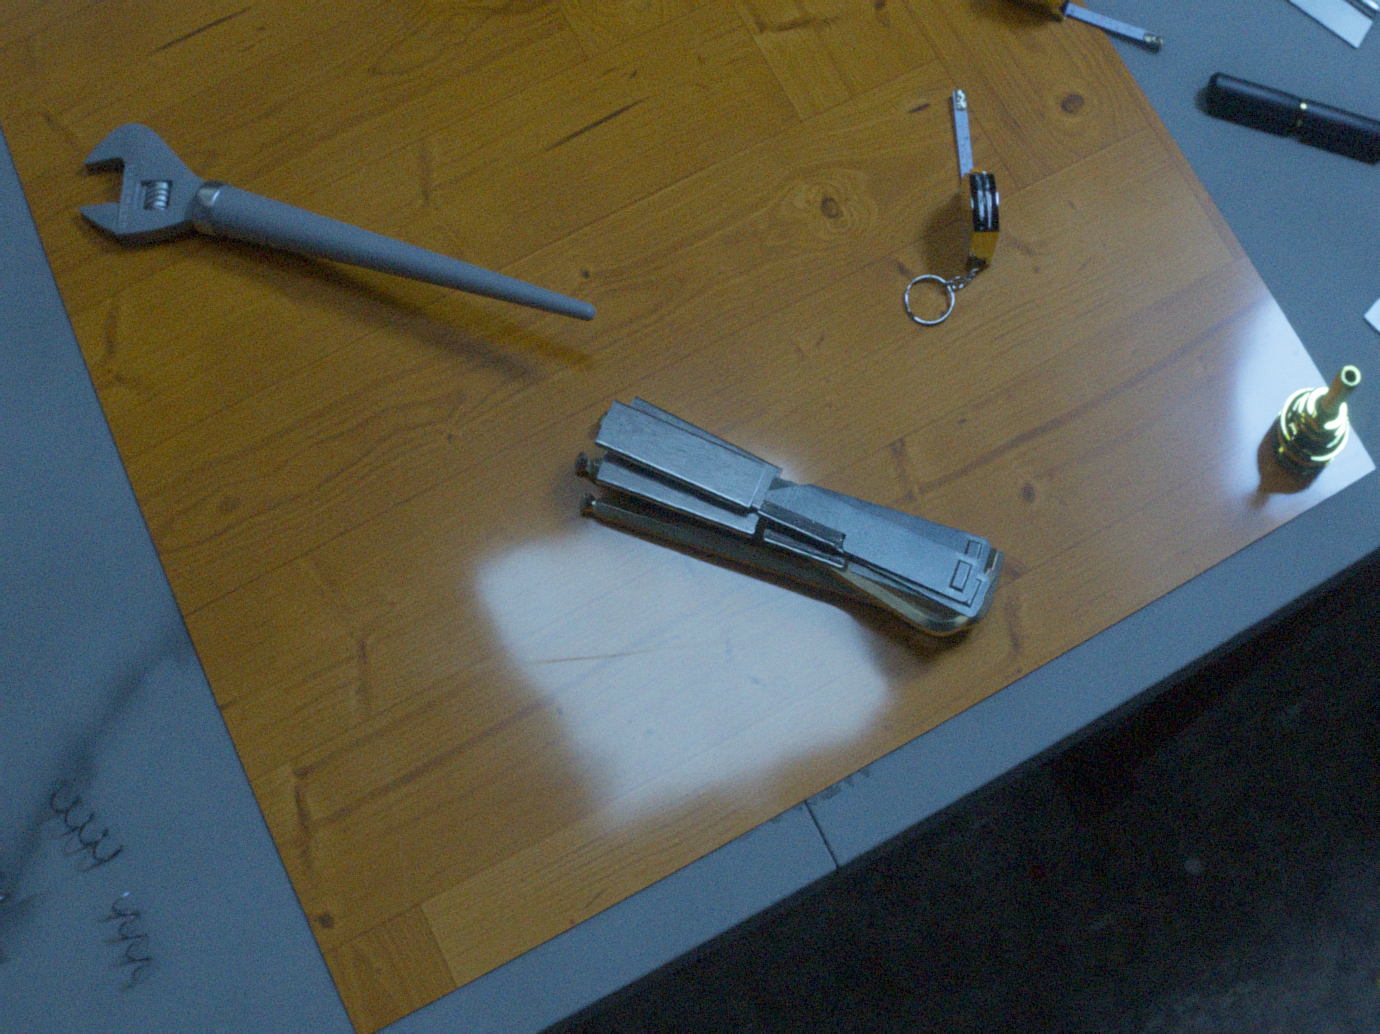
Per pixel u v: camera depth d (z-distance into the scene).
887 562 0.816
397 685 0.831
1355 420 0.875
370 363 0.880
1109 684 0.834
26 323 0.889
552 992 0.790
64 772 0.818
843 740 0.824
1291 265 0.901
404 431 0.869
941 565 0.816
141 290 0.893
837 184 0.911
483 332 0.885
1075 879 1.587
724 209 0.907
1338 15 0.947
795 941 1.571
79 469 0.864
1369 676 1.645
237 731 0.824
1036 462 0.866
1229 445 0.869
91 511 0.858
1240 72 0.937
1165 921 1.575
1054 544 0.853
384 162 0.915
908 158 0.916
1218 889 1.584
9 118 0.925
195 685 0.831
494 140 0.919
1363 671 1.646
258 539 0.852
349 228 0.871
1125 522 0.857
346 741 0.823
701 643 0.838
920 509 0.858
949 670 0.834
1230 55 0.940
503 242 0.901
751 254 0.899
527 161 0.915
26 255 0.900
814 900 1.582
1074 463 0.866
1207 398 0.877
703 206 0.907
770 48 0.936
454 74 0.931
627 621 0.841
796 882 0.805
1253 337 0.887
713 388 0.877
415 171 0.913
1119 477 0.864
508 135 0.920
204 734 0.824
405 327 0.886
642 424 0.836
